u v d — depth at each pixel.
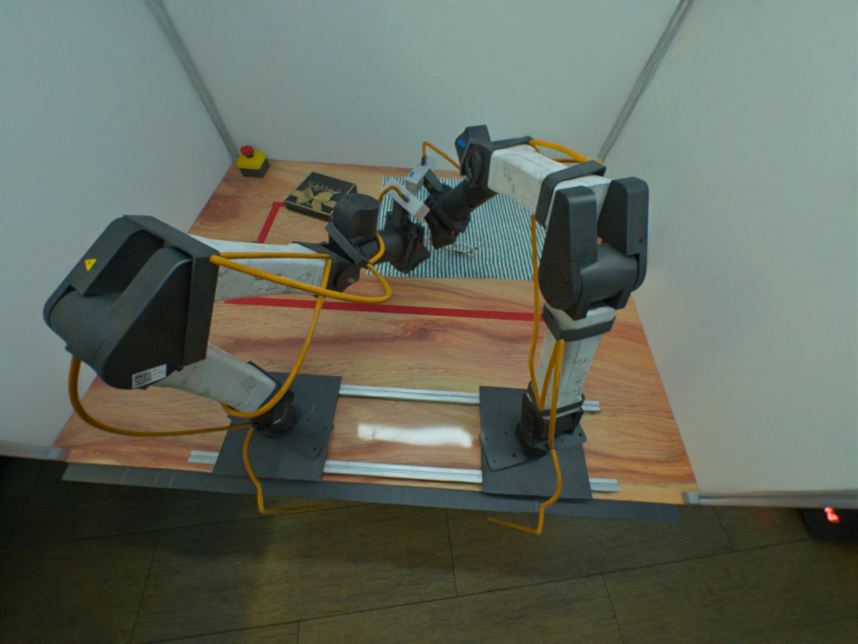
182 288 0.250
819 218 0.422
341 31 0.756
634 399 0.662
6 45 0.483
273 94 0.887
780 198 0.472
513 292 0.800
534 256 0.437
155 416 0.615
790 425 0.440
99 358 0.228
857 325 0.377
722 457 0.536
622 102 0.852
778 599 1.102
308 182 0.957
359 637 1.023
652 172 0.757
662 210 0.716
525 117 0.900
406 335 0.726
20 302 0.522
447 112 0.901
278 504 1.211
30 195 0.526
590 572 1.129
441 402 0.642
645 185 0.298
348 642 1.016
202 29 0.767
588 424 0.632
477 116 0.906
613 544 1.175
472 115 0.904
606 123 0.901
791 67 0.467
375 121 0.935
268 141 1.009
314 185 0.950
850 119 0.395
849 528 1.082
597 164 0.326
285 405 0.494
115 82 0.652
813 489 0.395
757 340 0.492
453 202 0.578
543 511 0.517
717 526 1.214
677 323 0.652
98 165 0.631
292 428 0.577
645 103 0.798
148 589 1.068
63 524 1.155
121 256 0.255
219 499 1.213
